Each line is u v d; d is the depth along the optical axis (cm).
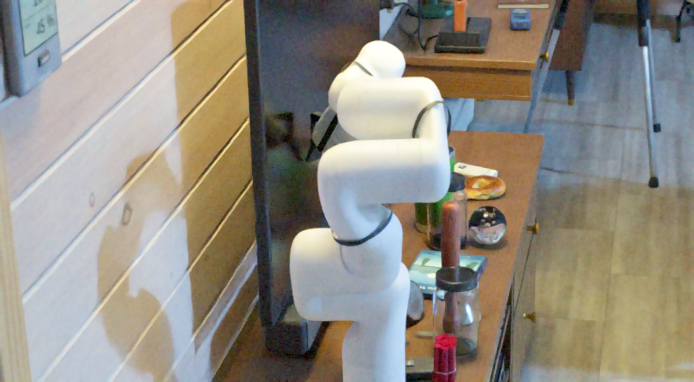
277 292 242.9
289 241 249.1
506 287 284.4
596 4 682.1
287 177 245.2
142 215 214.7
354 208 194.7
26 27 166.0
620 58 619.5
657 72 601.1
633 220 464.2
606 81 591.8
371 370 222.0
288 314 251.1
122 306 208.7
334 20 273.9
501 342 299.6
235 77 258.4
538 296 416.7
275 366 257.6
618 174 500.0
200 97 239.0
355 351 221.7
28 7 166.2
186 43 230.5
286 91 241.1
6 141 167.9
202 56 238.8
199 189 241.3
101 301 201.4
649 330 396.7
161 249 224.1
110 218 202.0
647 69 482.5
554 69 557.6
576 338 393.3
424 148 194.1
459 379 252.1
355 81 204.2
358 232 195.6
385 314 218.2
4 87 166.6
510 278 288.8
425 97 200.3
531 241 357.0
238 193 264.5
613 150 520.9
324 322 272.5
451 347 241.5
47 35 171.8
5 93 166.9
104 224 199.9
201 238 244.0
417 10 412.5
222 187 254.3
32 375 178.9
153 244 220.3
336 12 275.2
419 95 200.6
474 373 253.9
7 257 166.2
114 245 204.1
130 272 211.1
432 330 268.7
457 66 377.4
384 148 194.3
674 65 609.2
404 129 201.7
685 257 438.4
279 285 244.0
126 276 209.6
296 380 252.9
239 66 260.4
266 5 225.7
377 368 221.8
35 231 177.4
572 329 398.1
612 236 453.4
